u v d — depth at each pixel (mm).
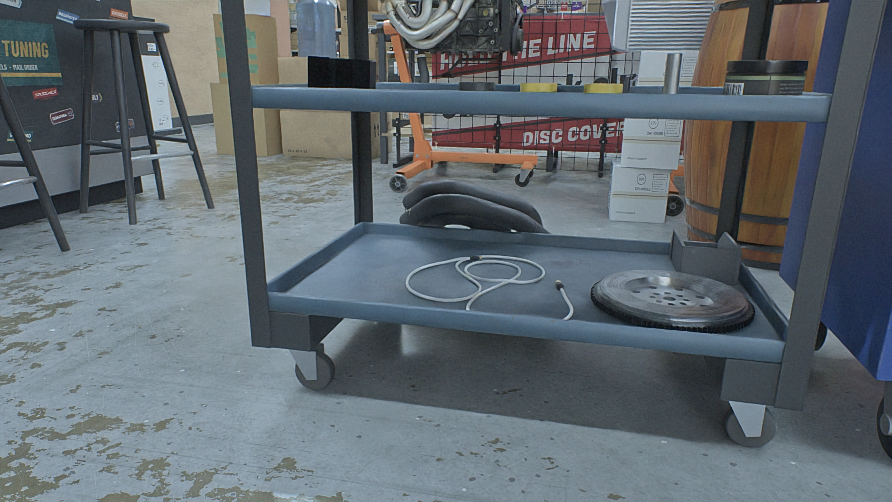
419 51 3131
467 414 1084
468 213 1445
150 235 2211
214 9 6606
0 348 1321
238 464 942
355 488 890
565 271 1308
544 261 1375
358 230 1554
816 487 910
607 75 3467
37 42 2291
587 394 1157
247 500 864
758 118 828
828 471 947
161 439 1004
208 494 876
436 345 1354
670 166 2397
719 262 1226
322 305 1057
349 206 2721
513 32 3103
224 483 899
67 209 2538
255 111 4153
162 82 5412
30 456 960
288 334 1089
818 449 1001
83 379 1194
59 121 2405
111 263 1893
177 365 1252
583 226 2417
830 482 921
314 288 1188
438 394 1149
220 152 4315
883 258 916
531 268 1325
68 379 1193
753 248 1902
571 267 1335
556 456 970
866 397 1164
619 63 3437
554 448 990
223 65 4151
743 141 1344
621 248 1454
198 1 6336
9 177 2219
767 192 1818
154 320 1472
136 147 2642
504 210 1470
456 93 906
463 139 3746
